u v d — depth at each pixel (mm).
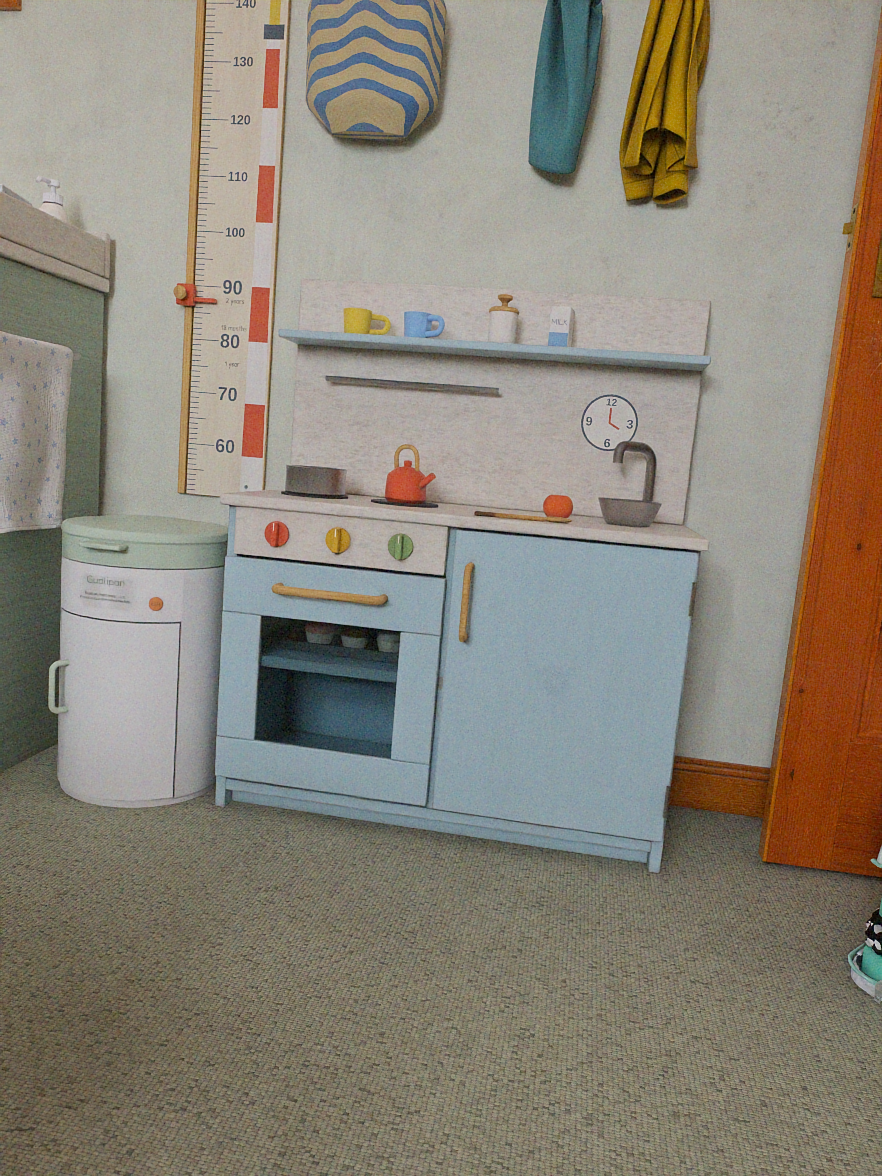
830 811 1421
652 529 1408
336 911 1198
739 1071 943
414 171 1625
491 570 1356
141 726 1450
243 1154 778
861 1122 882
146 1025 936
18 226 1443
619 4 1530
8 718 1575
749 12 1498
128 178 1716
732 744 1667
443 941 1146
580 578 1335
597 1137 833
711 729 1670
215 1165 764
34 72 1719
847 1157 834
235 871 1285
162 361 1754
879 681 1396
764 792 1652
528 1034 974
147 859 1299
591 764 1371
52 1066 865
